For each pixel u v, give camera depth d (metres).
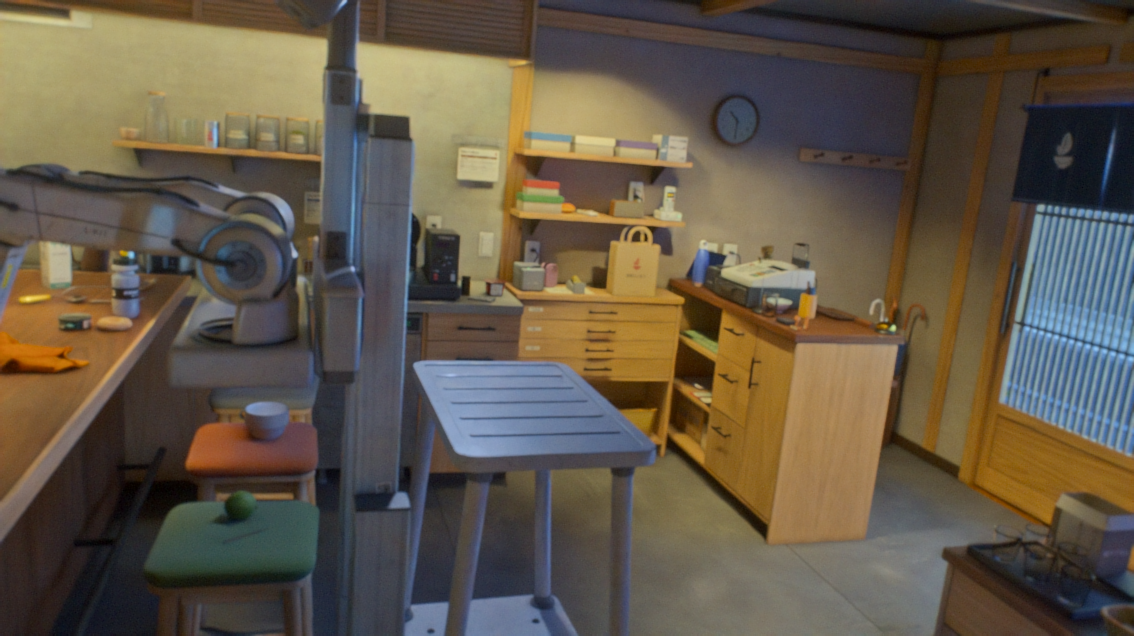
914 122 4.810
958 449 4.557
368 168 1.177
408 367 3.722
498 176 4.224
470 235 4.249
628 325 4.280
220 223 1.042
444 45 3.611
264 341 1.062
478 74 4.090
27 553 2.226
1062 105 3.872
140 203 1.017
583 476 4.138
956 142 4.628
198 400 3.489
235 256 1.035
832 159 4.703
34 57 3.569
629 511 1.291
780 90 4.546
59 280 2.888
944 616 1.845
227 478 2.264
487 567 3.183
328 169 1.252
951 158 4.662
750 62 4.464
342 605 1.564
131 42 3.656
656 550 3.437
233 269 1.030
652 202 4.482
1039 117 4.014
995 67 4.354
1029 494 4.135
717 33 4.363
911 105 4.789
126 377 3.392
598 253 4.459
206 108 3.793
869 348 3.499
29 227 1.000
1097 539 1.749
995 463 4.357
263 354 1.043
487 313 3.728
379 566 1.248
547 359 4.198
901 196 4.897
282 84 3.858
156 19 3.313
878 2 3.991
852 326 3.642
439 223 4.166
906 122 4.803
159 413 3.457
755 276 3.893
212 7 3.320
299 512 1.998
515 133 4.194
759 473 3.655
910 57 4.721
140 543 3.135
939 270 4.729
